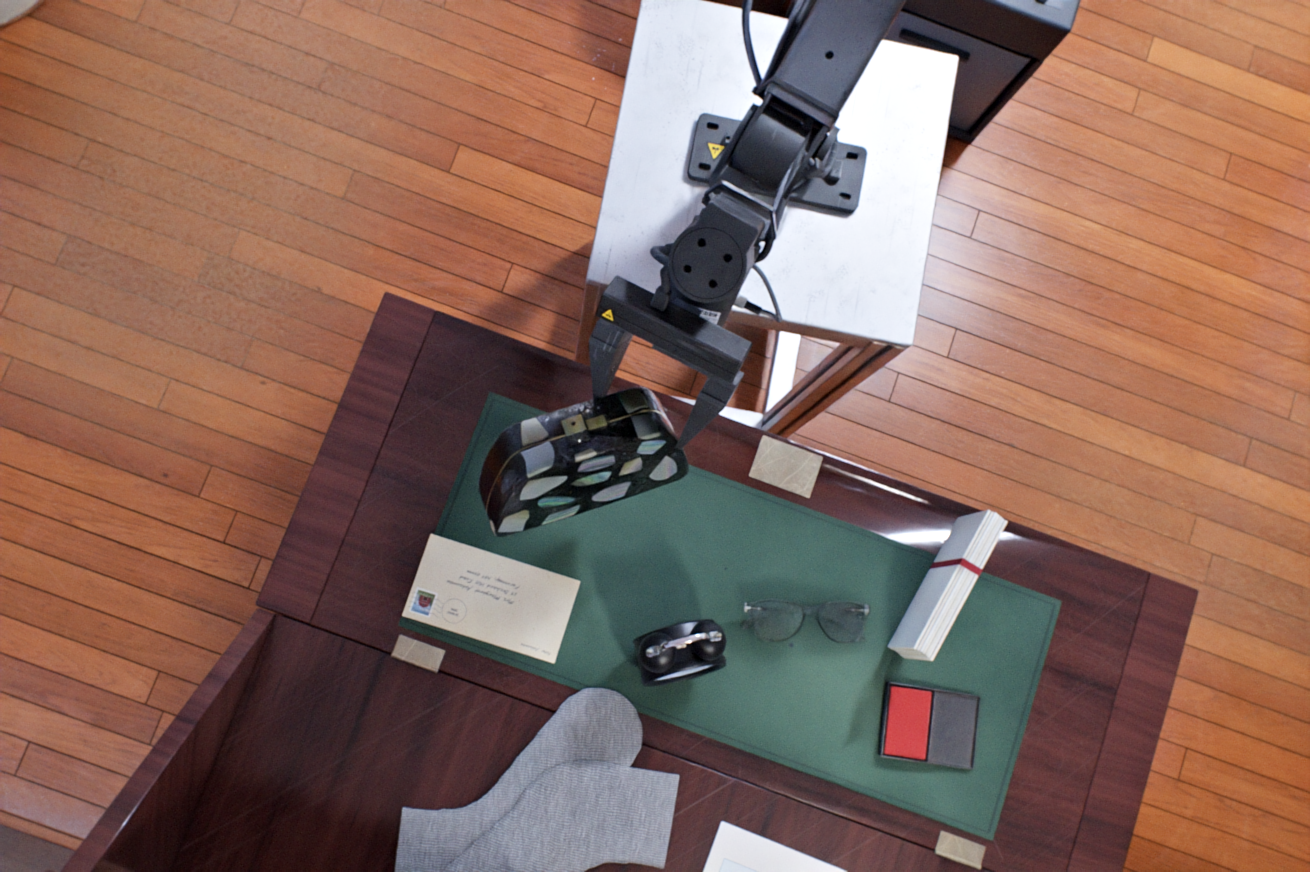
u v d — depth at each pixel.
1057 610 1.253
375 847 1.164
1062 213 2.140
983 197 2.132
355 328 2.007
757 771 1.204
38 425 1.942
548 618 1.208
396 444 1.224
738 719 1.209
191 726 1.035
